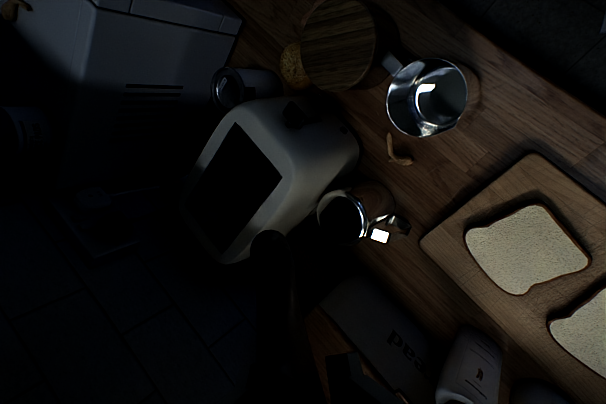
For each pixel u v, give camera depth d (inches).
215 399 23.85
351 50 19.11
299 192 19.46
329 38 19.62
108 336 23.26
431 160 22.01
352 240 21.47
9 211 25.75
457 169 21.37
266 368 5.45
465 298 22.84
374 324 22.83
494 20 49.32
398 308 25.16
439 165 21.83
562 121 18.51
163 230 30.79
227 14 25.39
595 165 18.26
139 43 21.89
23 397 19.59
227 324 27.76
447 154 21.47
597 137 18.01
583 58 45.75
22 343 21.05
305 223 27.16
